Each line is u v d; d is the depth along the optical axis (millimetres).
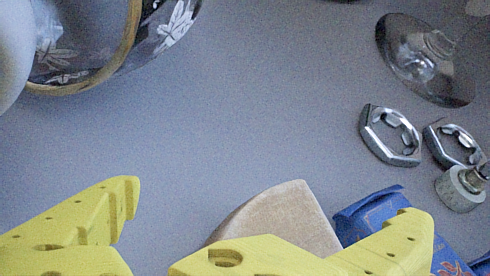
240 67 313
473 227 332
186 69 293
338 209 290
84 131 245
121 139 252
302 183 247
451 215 329
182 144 266
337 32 376
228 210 258
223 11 332
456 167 336
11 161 223
